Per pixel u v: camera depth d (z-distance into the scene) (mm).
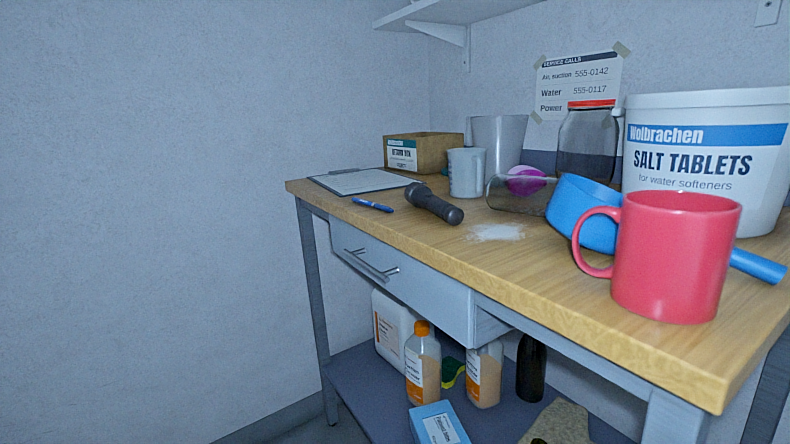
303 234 1059
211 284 1029
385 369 1170
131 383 972
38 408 872
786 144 418
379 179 965
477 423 953
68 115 785
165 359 1006
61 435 910
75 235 837
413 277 584
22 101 742
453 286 499
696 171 453
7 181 756
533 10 898
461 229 552
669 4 671
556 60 874
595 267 405
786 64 565
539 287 368
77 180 818
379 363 1199
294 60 1018
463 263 437
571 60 843
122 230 885
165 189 916
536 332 394
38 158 774
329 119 1113
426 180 937
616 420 941
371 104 1181
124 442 995
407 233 547
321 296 1139
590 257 431
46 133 773
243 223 1040
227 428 1155
